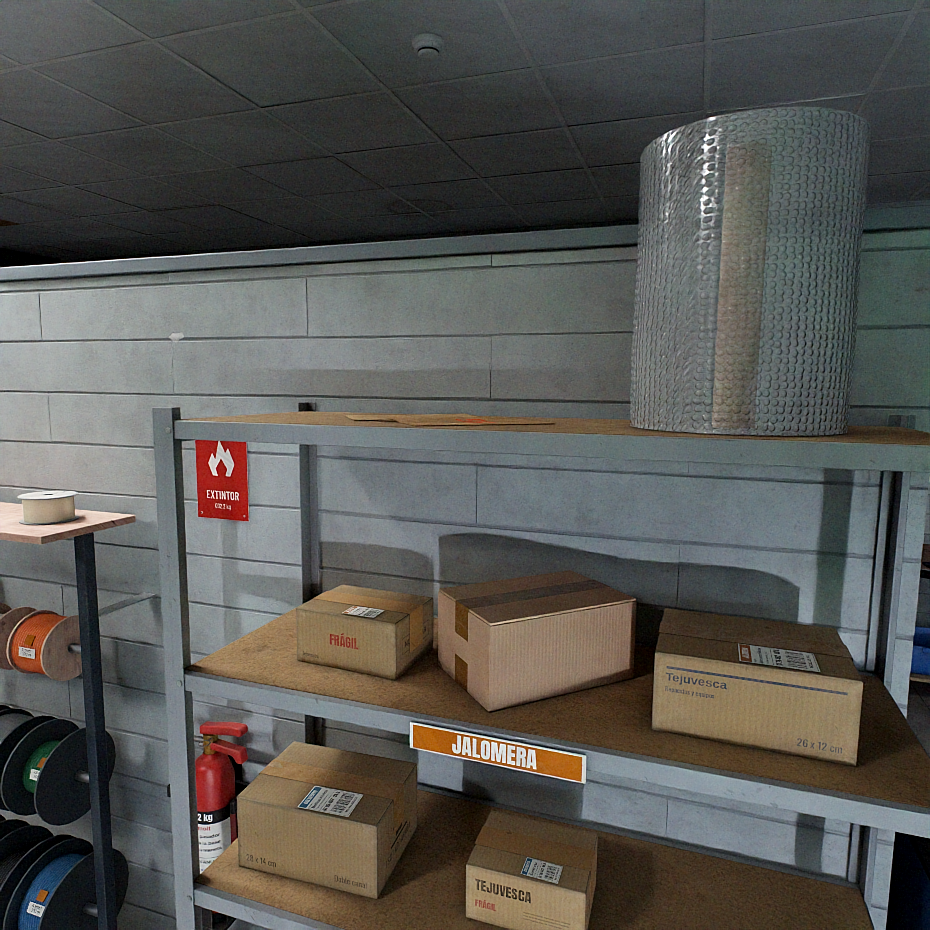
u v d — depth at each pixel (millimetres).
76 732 1587
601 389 1269
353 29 2197
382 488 1448
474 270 1327
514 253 1297
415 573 1445
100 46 2322
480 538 1385
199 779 1557
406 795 1274
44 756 1585
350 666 1140
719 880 1209
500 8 2058
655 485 1256
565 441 866
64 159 3513
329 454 1482
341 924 1102
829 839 1223
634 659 1204
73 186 3990
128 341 1638
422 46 2234
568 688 1064
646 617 1289
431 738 973
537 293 1289
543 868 1095
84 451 1724
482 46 2298
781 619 1210
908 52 2311
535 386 1311
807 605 1192
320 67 2462
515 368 1320
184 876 1174
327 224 4905
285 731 1609
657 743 922
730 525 1219
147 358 1622
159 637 1710
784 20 2119
